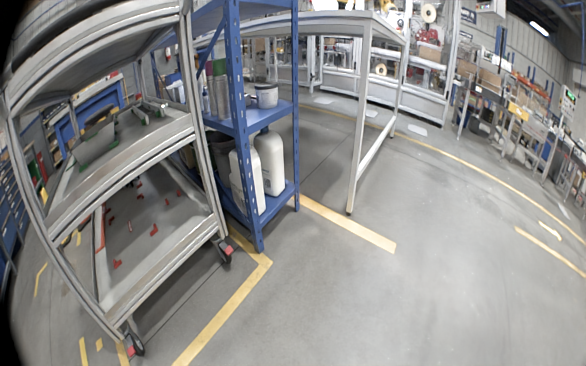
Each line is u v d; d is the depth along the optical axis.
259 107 0.813
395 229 1.039
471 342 0.519
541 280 0.554
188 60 0.476
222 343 0.598
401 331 0.633
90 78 0.606
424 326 0.630
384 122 2.354
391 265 0.868
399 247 0.944
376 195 1.264
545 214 0.987
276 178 0.957
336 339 0.637
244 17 0.767
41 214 0.134
